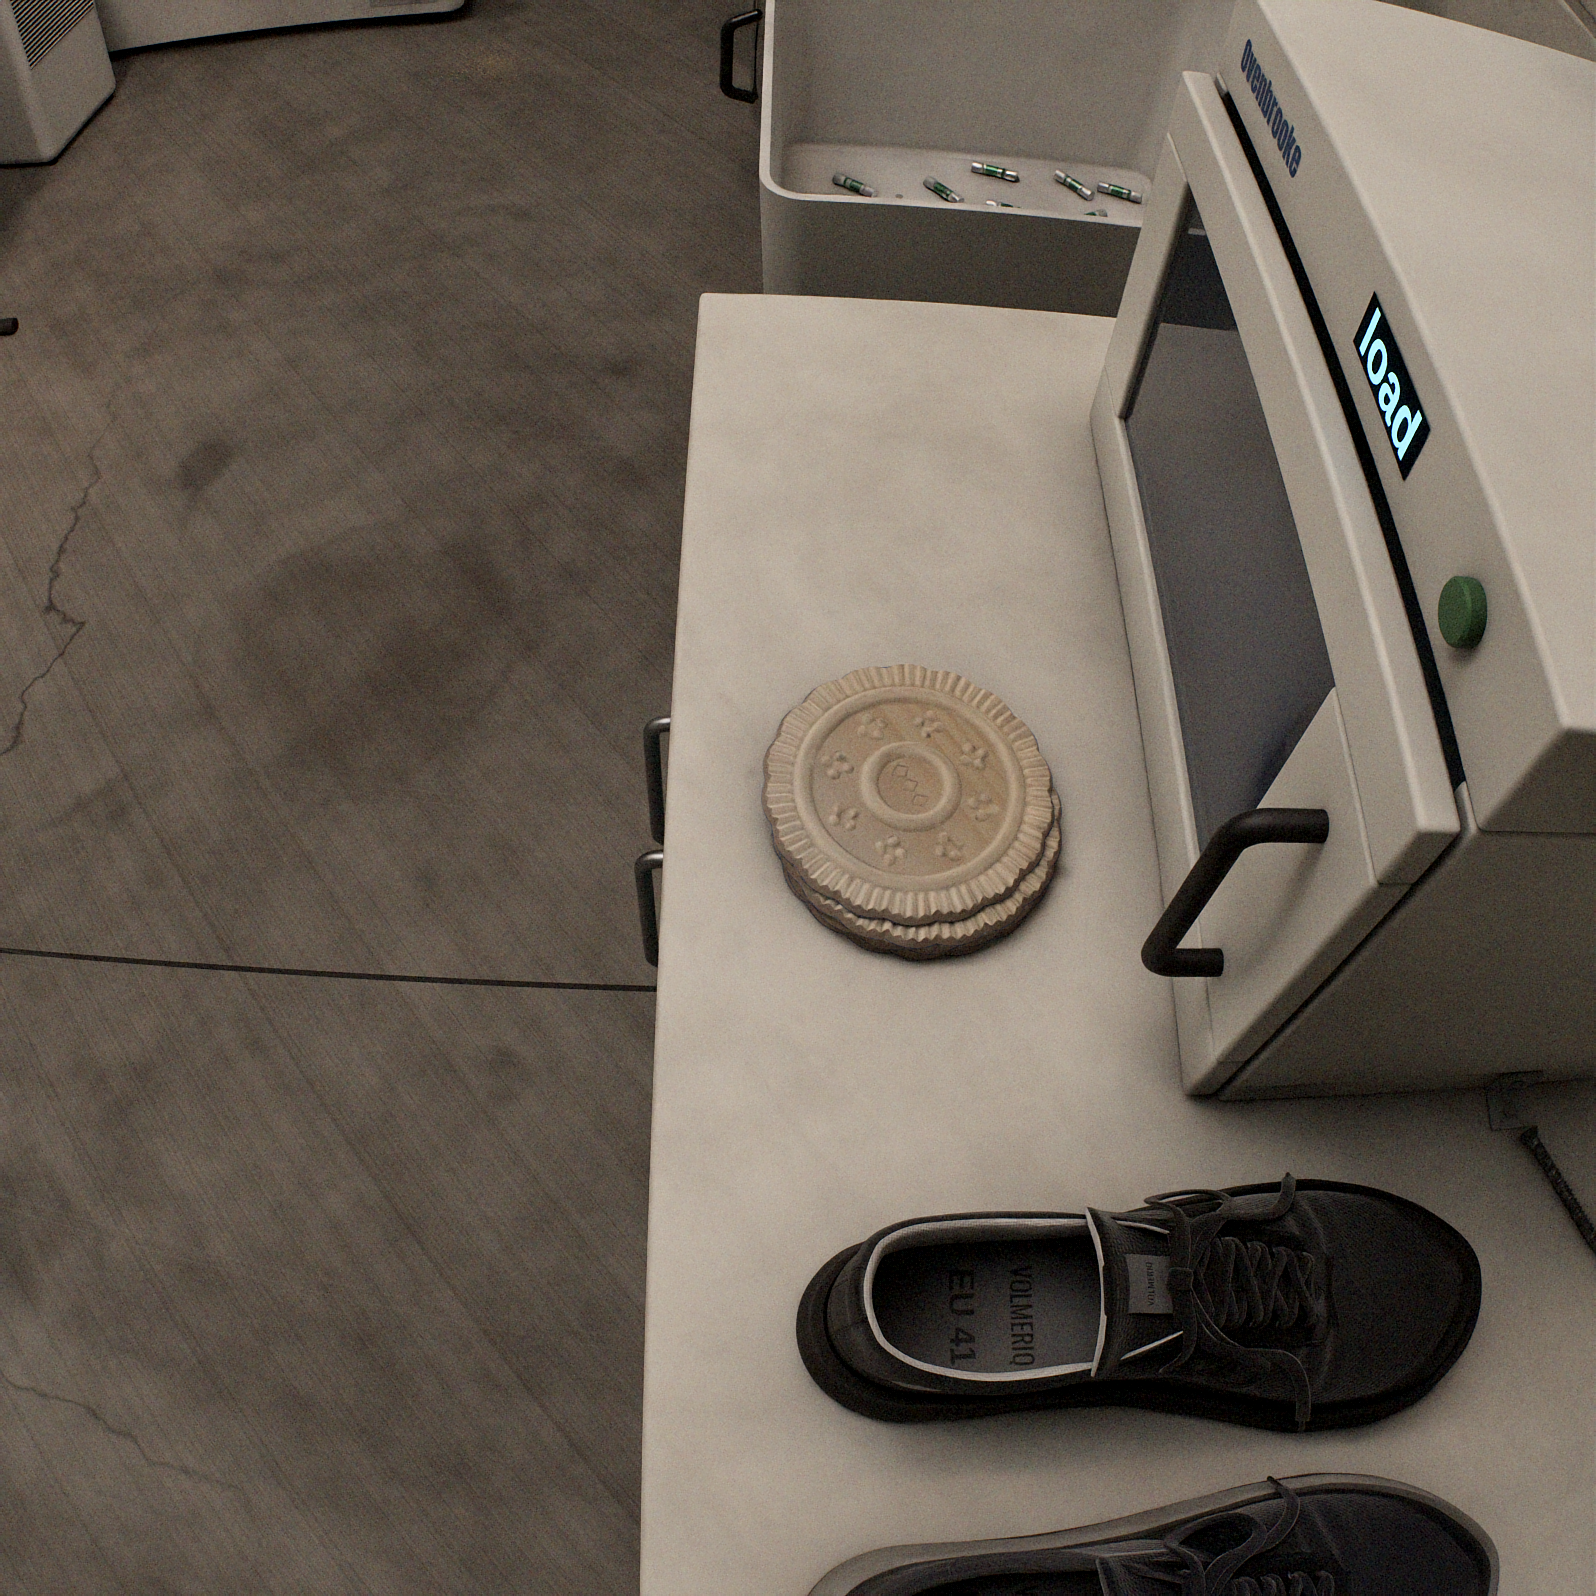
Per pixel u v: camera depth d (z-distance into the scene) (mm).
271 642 1794
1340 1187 566
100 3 2412
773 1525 515
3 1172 1416
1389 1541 465
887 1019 628
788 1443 533
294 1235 1418
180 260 2195
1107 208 1480
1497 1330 558
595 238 2224
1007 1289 539
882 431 803
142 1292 1367
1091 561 763
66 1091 1474
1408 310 421
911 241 1012
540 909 1627
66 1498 1237
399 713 1748
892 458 792
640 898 837
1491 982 494
